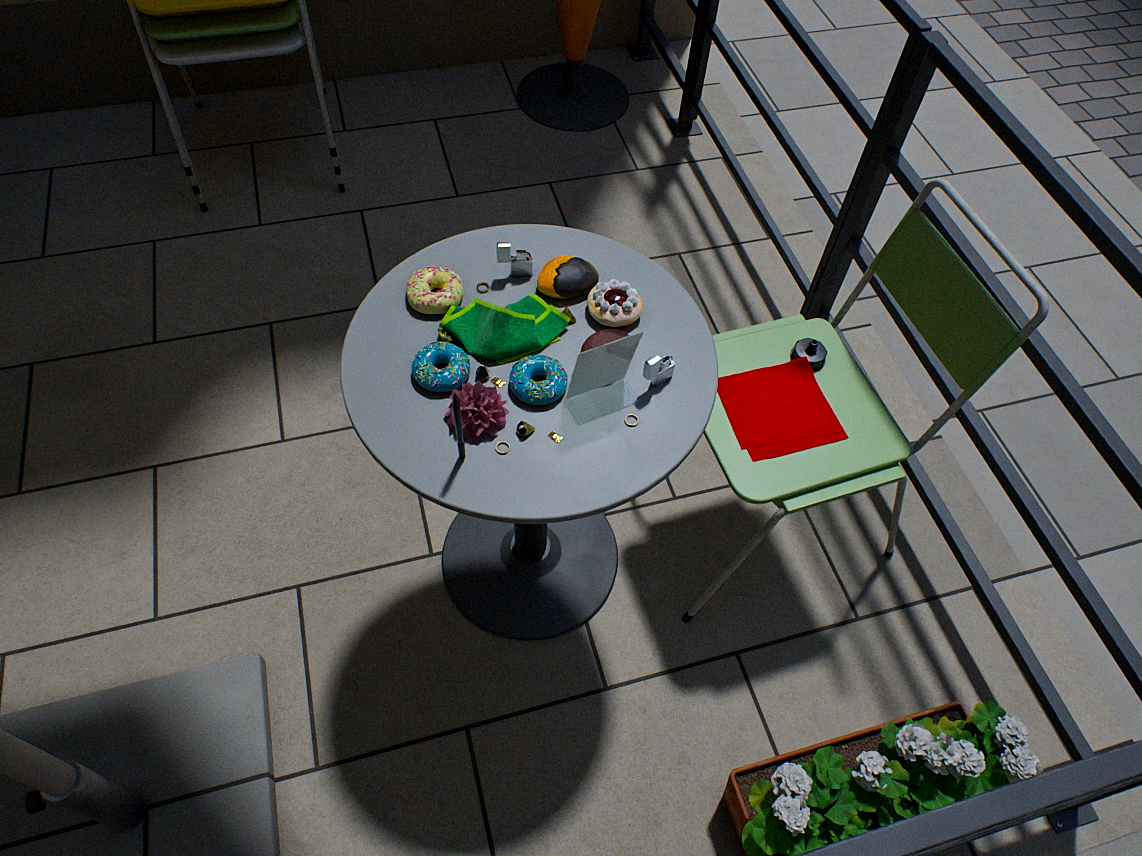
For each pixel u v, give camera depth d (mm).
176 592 1852
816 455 1592
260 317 2316
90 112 2782
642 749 1715
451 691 1761
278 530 1951
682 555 1971
